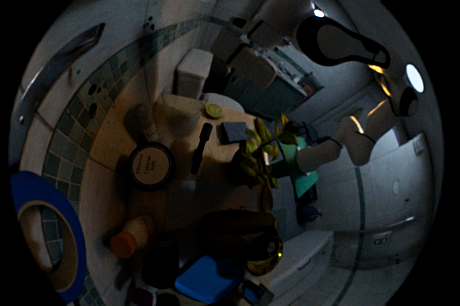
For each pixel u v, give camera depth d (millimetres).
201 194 311
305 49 109
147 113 194
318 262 868
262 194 382
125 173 219
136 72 163
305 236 1183
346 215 896
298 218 1443
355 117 1299
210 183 333
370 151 211
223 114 456
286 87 1213
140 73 180
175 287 165
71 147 52
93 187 98
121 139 185
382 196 446
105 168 135
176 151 326
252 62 226
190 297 160
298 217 1438
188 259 223
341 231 868
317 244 836
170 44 260
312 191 1565
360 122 1220
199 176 328
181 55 463
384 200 399
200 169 337
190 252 234
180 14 174
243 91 1342
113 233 131
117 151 175
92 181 97
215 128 414
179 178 302
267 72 231
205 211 297
